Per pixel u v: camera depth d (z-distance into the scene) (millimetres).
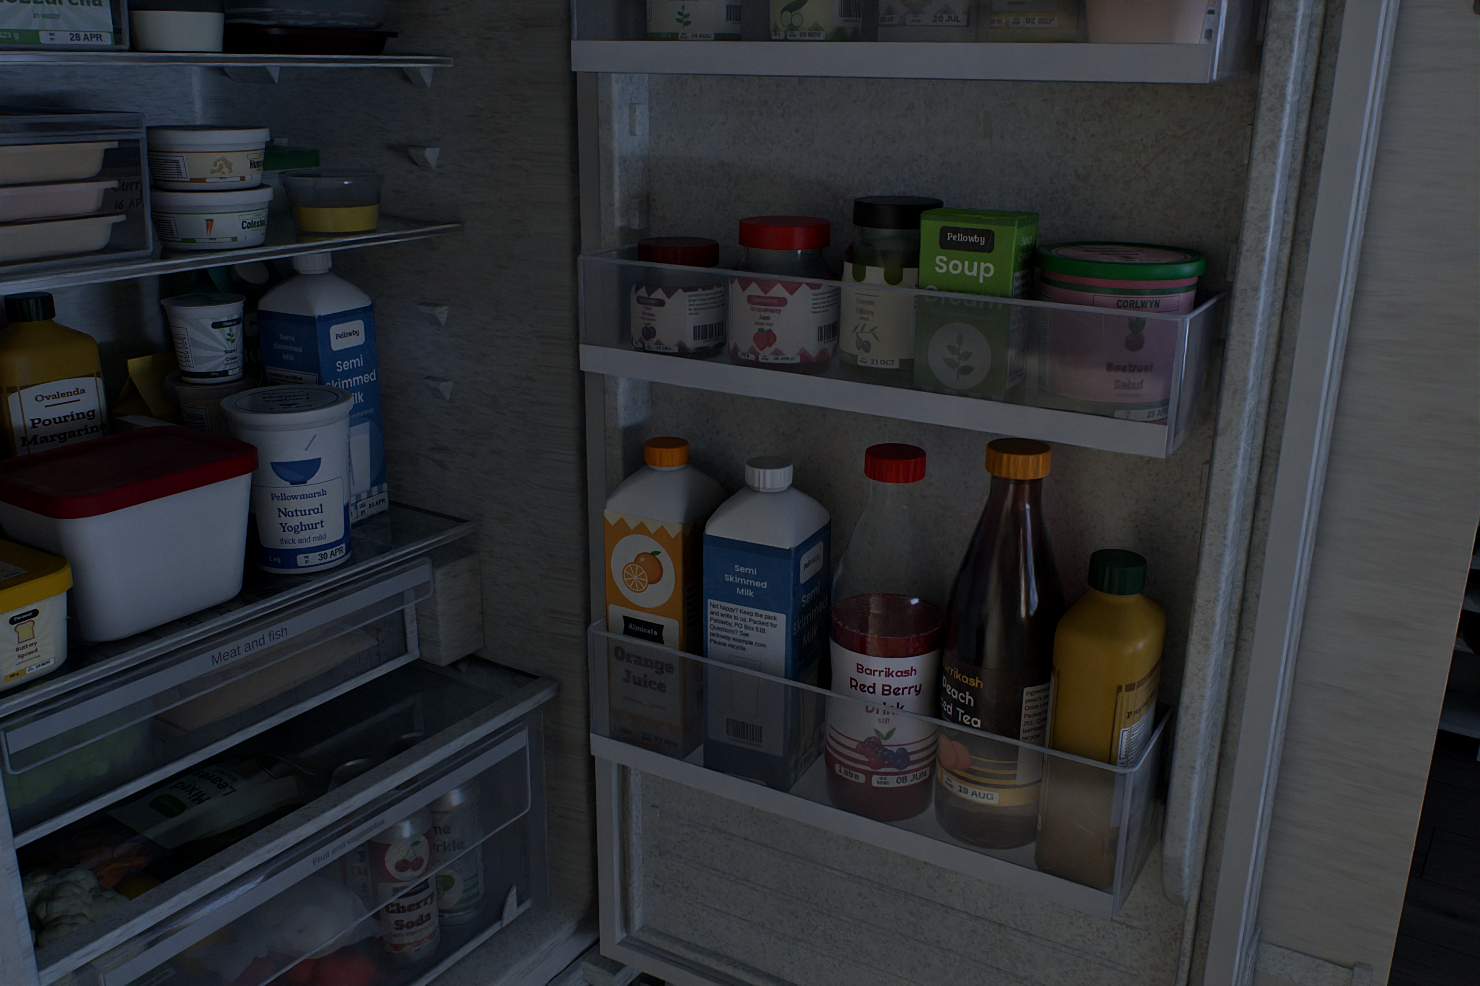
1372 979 911
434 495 1213
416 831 1103
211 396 1098
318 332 1102
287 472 1029
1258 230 742
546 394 1107
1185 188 795
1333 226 746
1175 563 860
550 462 1125
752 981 1134
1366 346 807
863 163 895
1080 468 875
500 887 1273
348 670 1159
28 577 858
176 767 993
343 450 1059
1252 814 863
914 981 1060
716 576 933
